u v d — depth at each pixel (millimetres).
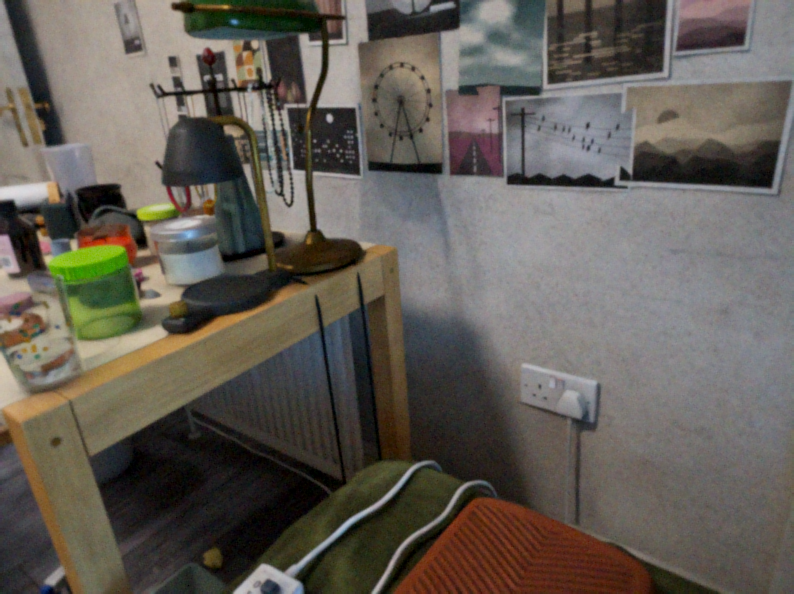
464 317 1108
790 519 846
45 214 1115
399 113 1031
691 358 871
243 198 924
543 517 564
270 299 753
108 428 575
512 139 919
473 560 519
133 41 1433
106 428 573
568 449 1038
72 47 1621
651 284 869
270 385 1364
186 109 1402
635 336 913
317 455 1341
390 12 973
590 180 867
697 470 928
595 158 851
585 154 858
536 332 1021
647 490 997
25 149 1746
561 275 953
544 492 1139
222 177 665
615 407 978
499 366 1098
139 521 1415
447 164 1012
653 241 845
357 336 1315
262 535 1343
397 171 1080
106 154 1713
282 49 1147
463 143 975
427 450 1306
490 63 897
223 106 1314
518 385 1086
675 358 886
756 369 820
